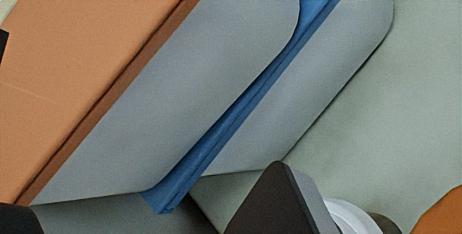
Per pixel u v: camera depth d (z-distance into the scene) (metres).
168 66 0.221
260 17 0.235
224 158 0.306
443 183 0.314
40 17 0.213
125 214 0.362
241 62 0.247
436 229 0.240
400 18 0.325
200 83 0.241
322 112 0.344
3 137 0.221
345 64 0.316
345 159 0.338
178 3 0.193
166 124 0.250
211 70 0.239
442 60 0.315
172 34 0.209
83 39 0.205
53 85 0.210
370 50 0.322
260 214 0.142
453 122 0.312
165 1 0.190
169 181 0.289
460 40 0.311
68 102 0.207
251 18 0.232
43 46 0.213
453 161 0.312
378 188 0.329
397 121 0.325
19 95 0.218
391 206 0.326
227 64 0.242
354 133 0.336
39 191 0.226
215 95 0.254
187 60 0.225
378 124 0.330
